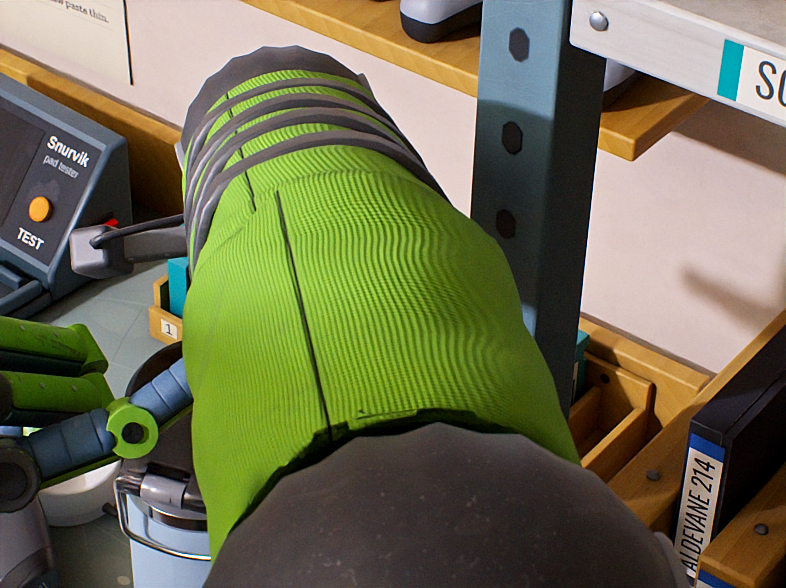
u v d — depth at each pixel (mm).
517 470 369
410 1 1090
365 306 428
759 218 1152
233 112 628
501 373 414
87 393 639
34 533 1121
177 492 872
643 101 1056
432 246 453
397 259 441
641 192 1199
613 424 1251
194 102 724
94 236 776
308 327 426
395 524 354
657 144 1174
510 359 422
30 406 610
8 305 1323
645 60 664
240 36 1360
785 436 857
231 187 533
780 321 939
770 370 834
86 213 1347
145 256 791
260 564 364
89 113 1455
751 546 814
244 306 449
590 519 366
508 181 728
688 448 815
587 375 1245
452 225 468
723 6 649
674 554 382
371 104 642
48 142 1365
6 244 1369
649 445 864
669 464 854
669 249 1207
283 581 356
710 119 1141
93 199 1346
